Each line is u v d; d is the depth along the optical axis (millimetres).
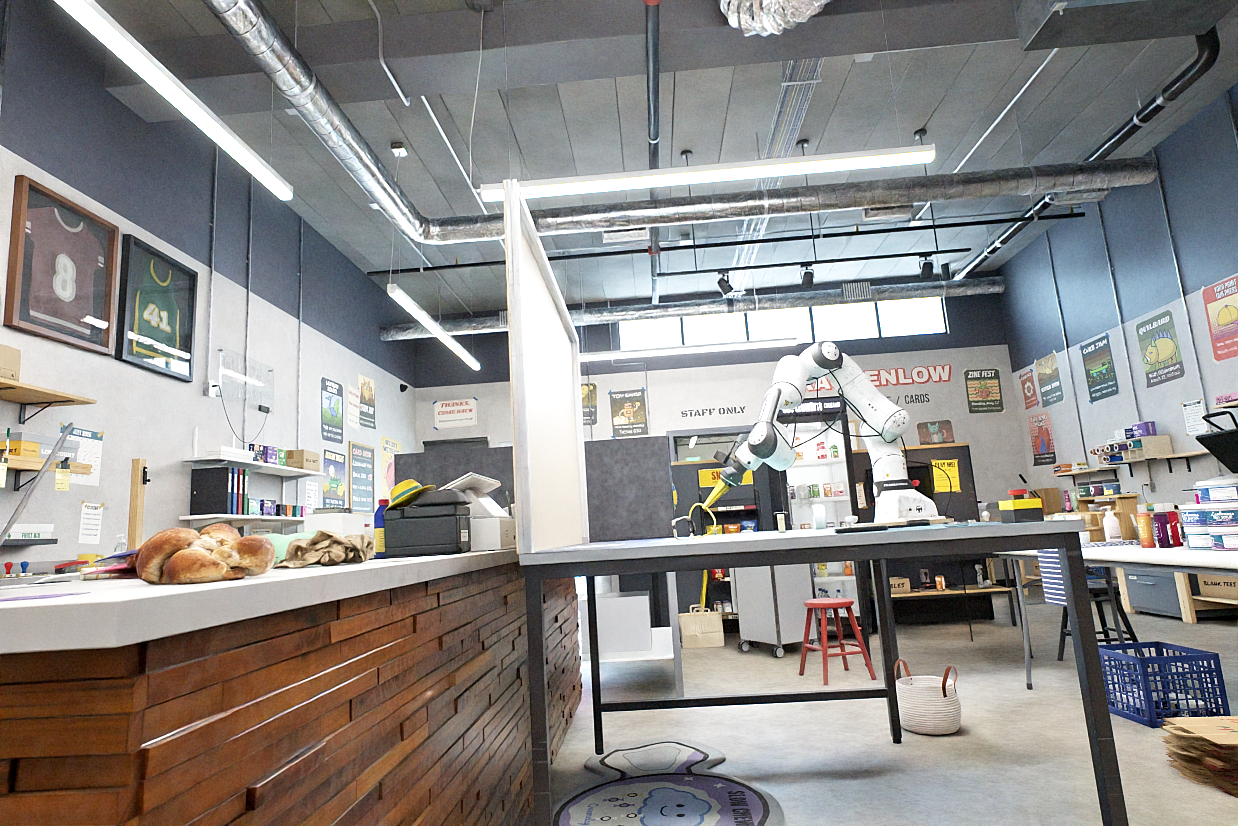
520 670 2130
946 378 8738
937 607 6015
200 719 684
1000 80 4992
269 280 5753
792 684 4005
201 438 4741
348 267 7331
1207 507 2427
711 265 8169
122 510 3995
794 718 3307
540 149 5509
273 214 5891
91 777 589
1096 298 6981
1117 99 5317
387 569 1125
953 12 3893
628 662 5002
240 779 739
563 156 5631
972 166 6210
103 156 4041
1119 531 3339
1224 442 5096
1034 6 3117
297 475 5729
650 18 3613
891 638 3858
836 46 4113
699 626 5449
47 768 593
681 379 8951
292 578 834
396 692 1176
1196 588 5264
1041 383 8061
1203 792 2193
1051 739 2782
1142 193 6247
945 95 5133
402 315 8872
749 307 7849
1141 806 2120
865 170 6163
